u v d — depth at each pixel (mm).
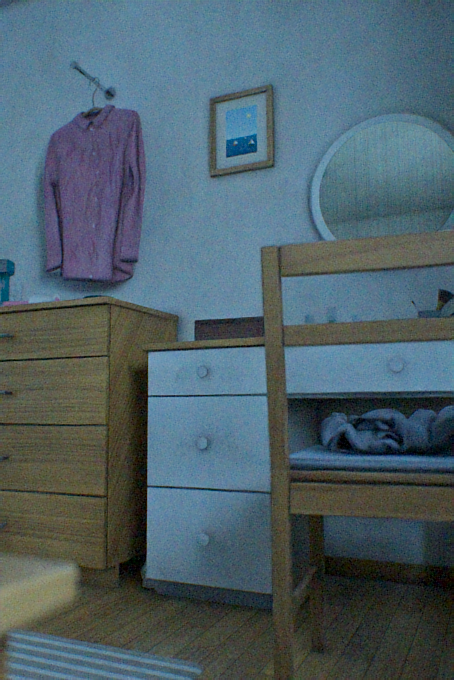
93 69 2658
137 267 2458
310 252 1070
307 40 2247
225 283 2286
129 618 1614
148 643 1444
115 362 1946
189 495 1737
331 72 2195
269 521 1631
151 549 1770
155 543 1767
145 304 2424
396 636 1476
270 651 1392
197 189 2378
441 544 1885
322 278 2131
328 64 2203
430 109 2034
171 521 1753
